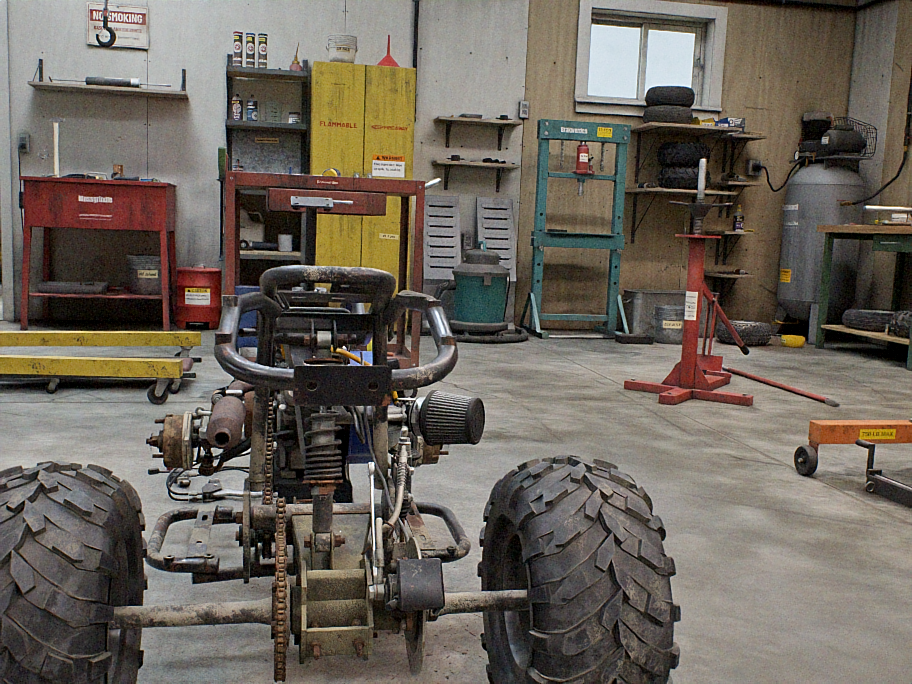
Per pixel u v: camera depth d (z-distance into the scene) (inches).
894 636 63.16
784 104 254.39
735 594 69.47
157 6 219.39
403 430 77.23
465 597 47.03
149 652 56.57
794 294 243.81
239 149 226.89
